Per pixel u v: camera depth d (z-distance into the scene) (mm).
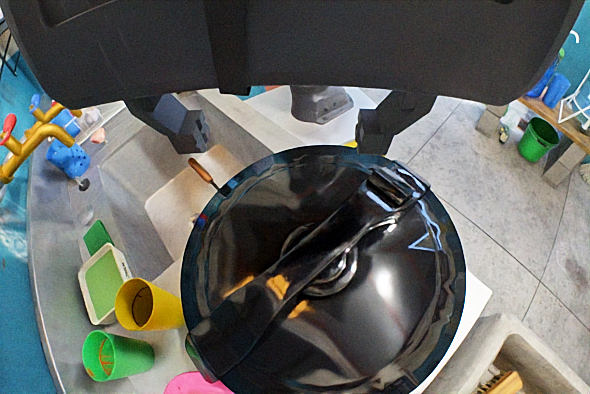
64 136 275
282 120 834
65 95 71
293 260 158
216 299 179
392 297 165
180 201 841
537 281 1039
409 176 208
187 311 181
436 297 161
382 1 51
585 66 1350
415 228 189
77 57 59
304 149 249
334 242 161
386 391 136
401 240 186
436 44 59
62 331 270
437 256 176
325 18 56
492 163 1475
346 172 224
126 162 709
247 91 85
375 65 68
